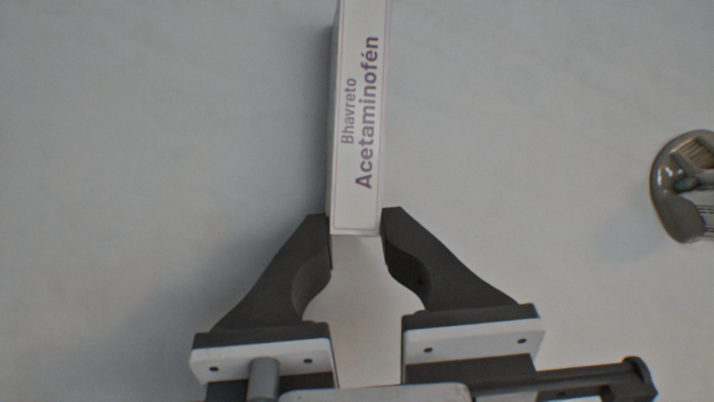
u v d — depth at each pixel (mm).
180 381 239
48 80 227
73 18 227
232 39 237
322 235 193
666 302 272
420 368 147
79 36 228
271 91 240
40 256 229
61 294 230
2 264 227
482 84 254
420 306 253
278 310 163
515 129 257
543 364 263
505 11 254
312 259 182
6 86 224
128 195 233
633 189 267
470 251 256
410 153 250
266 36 239
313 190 244
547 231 261
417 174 251
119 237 233
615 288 267
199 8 234
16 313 228
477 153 255
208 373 145
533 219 260
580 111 261
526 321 142
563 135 261
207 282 239
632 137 266
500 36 254
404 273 191
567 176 262
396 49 247
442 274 171
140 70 232
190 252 238
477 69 253
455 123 253
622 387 144
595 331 267
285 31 240
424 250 182
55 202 229
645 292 270
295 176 243
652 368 272
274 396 133
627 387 144
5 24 223
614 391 143
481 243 256
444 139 252
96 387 234
